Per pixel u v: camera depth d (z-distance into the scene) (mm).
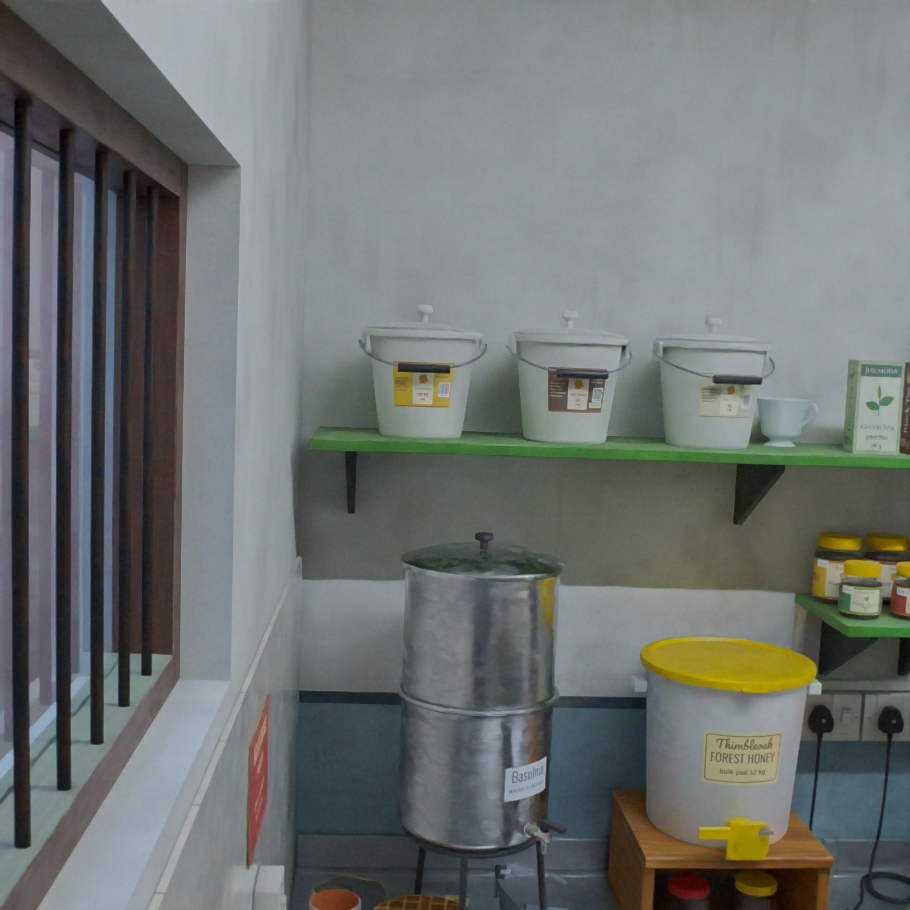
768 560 2072
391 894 1977
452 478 2027
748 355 1822
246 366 1196
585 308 2011
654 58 1975
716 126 1992
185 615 1140
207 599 1139
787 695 1797
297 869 2058
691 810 1824
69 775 766
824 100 1997
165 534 1096
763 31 1980
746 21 1977
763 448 1887
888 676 2106
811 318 2033
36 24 606
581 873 2084
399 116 1962
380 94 1957
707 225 2008
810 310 2032
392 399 1816
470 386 2013
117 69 708
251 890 1318
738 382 1798
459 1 1948
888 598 1978
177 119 869
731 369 1816
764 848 1762
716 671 1831
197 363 1116
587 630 2067
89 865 734
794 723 1824
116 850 758
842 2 1982
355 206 1973
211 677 1147
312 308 1986
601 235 2000
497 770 1700
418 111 1963
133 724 930
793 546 2072
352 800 2075
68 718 762
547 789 1787
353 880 2024
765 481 1890
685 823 1833
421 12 1947
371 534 2030
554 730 2082
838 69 1993
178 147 1000
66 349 737
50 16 590
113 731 885
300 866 2068
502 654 1683
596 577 2058
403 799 1775
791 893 1926
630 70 1975
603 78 1974
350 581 2036
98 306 822
